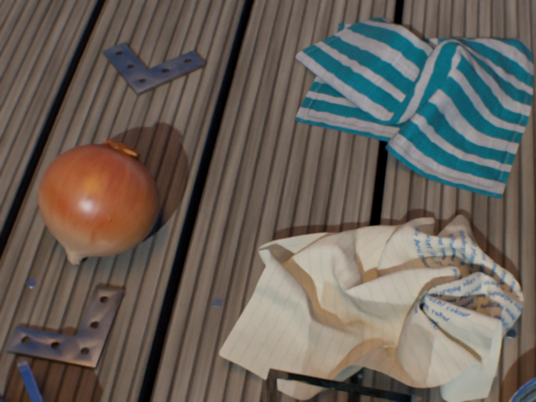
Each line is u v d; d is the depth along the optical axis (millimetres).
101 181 620
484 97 733
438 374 586
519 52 771
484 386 604
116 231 628
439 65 724
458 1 841
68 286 661
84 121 754
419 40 749
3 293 657
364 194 710
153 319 646
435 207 703
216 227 692
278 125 751
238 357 615
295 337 629
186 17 827
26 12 834
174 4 838
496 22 825
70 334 638
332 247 646
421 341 593
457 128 732
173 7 835
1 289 659
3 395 611
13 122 753
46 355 624
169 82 779
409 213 700
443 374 585
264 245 649
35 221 695
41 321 644
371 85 750
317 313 648
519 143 741
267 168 725
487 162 727
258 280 665
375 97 751
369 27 784
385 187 715
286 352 625
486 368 594
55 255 677
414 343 597
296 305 626
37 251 679
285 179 719
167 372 623
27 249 680
